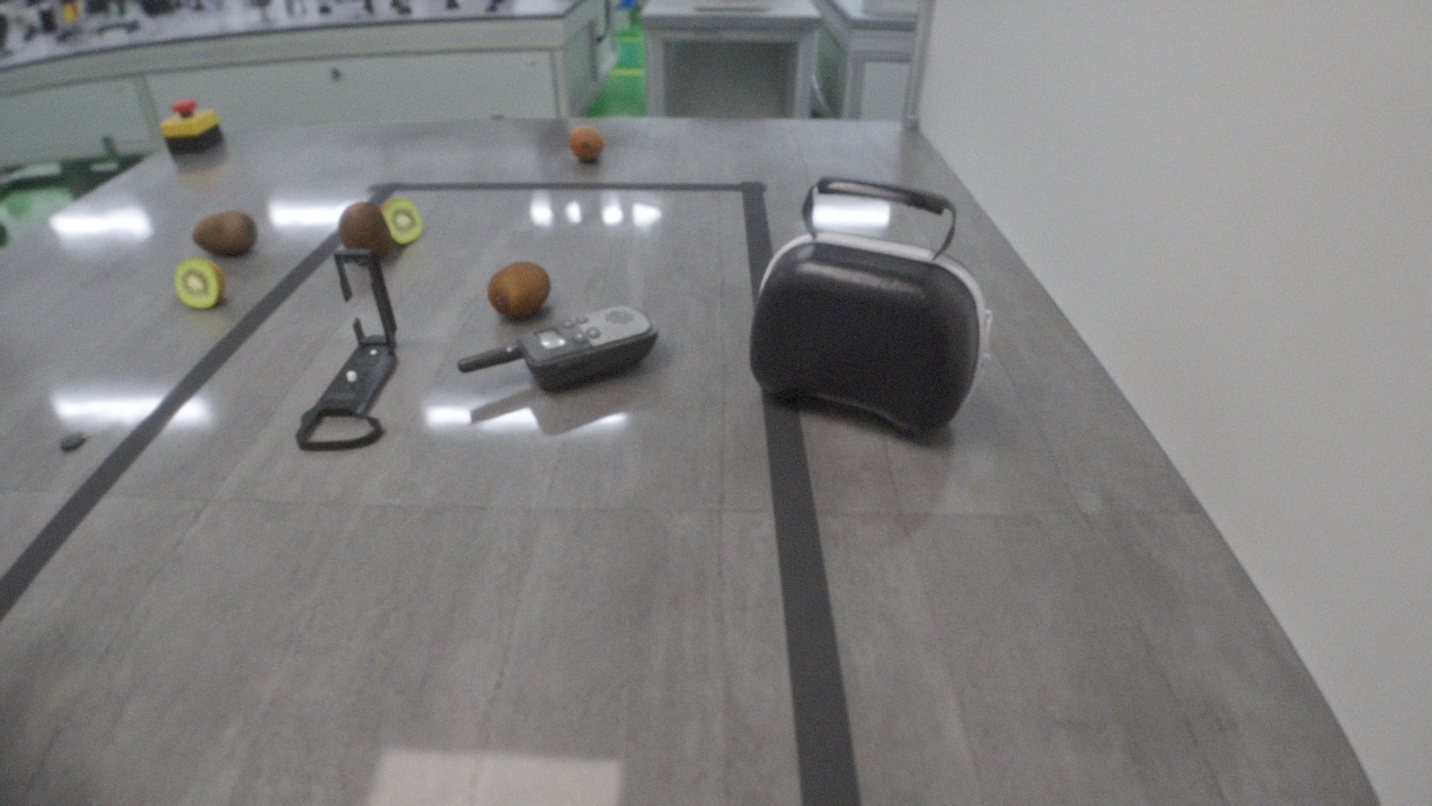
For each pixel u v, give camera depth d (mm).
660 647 400
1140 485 504
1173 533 466
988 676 384
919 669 388
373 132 1190
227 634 399
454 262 785
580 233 846
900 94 1906
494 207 911
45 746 333
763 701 374
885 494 497
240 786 328
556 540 463
